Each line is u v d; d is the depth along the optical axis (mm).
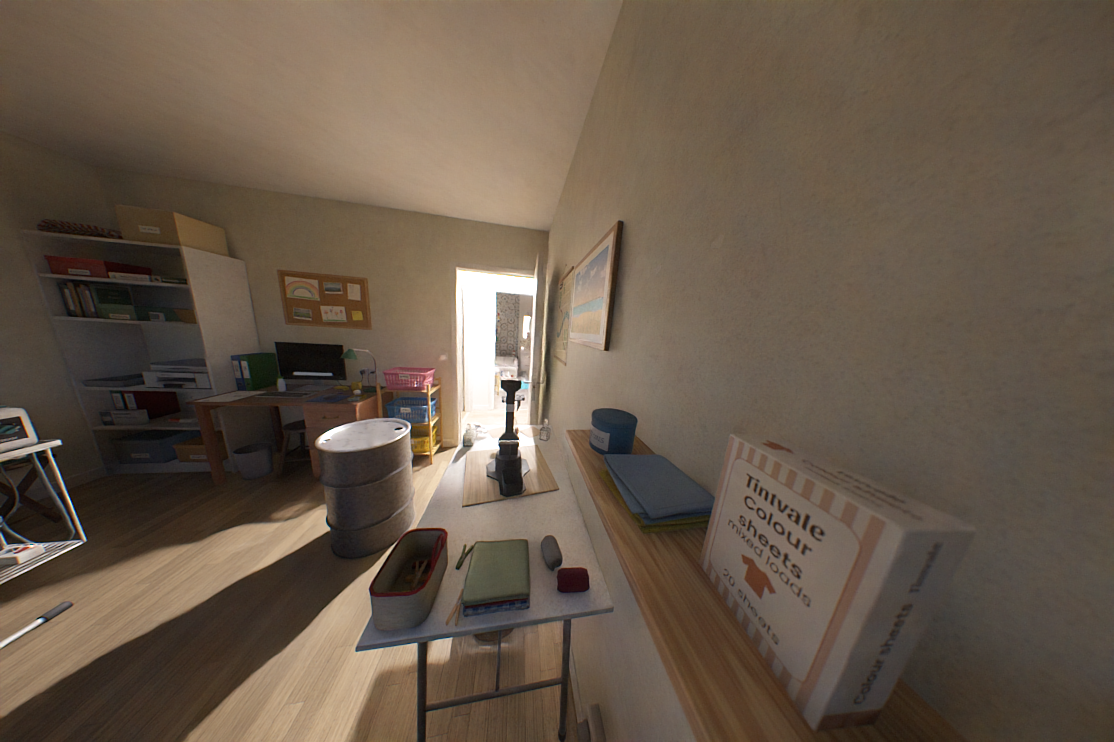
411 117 1175
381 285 2278
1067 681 114
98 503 1620
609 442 429
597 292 792
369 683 913
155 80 1062
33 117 1327
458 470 1096
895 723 142
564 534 791
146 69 1014
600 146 876
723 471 214
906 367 168
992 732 131
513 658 1013
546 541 708
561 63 888
